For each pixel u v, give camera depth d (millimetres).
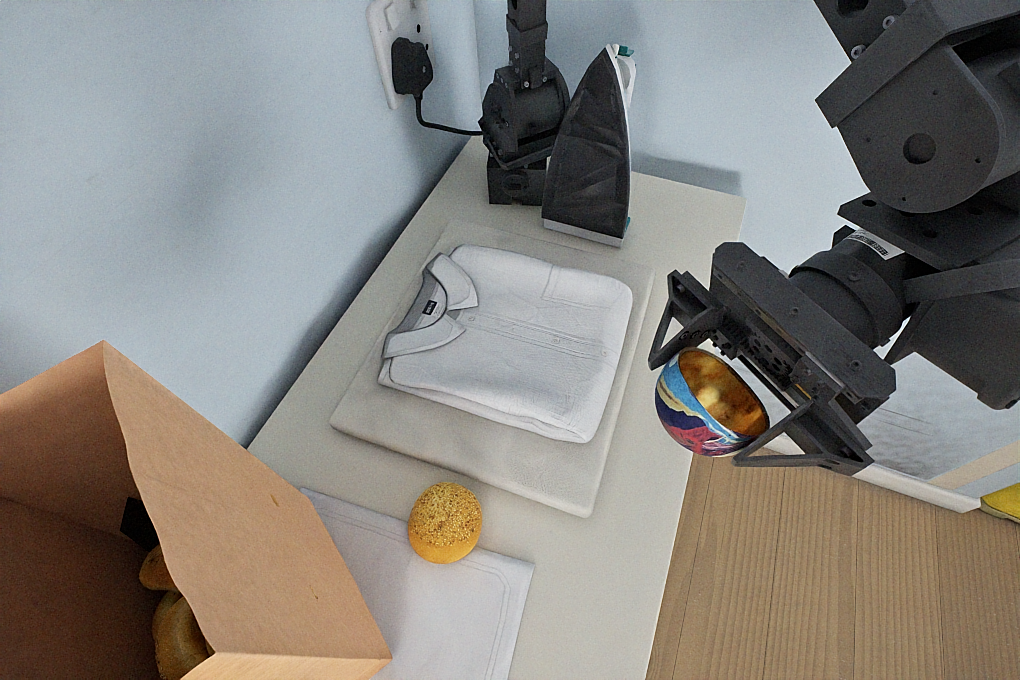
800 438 273
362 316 651
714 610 1212
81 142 331
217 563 246
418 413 549
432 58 684
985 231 248
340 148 576
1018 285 216
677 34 690
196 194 422
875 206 270
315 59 500
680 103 763
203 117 407
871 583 1239
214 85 407
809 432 273
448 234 699
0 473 288
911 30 206
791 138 743
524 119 616
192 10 373
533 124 622
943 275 237
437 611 462
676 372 293
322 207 578
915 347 273
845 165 744
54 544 316
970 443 1120
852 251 282
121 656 313
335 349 623
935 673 1136
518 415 522
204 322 470
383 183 681
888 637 1176
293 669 268
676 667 1151
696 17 665
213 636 199
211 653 299
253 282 512
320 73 512
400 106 663
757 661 1154
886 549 1281
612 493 520
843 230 308
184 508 253
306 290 596
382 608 464
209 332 479
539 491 501
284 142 495
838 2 259
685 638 1182
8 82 288
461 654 442
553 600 466
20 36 287
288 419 572
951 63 205
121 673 304
